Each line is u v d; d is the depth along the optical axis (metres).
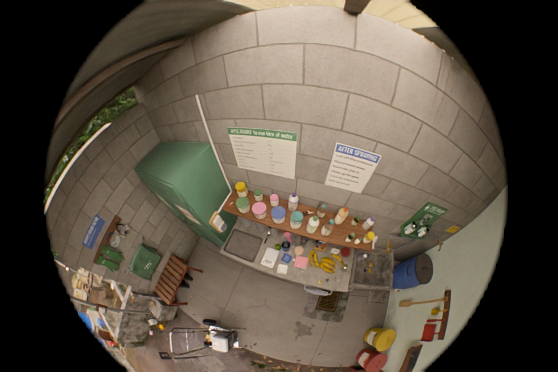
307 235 0.985
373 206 0.874
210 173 1.028
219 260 2.037
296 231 1.011
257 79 0.514
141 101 0.755
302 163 0.839
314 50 0.338
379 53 0.236
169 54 0.397
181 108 0.759
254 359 0.954
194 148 0.936
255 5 0.210
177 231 1.739
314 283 1.096
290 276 1.161
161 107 0.784
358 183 0.778
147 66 0.478
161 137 1.123
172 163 0.840
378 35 0.174
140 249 1.025
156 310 1.036
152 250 1.248
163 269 1.435
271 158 0.889
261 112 0.658
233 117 0.731
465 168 0.266
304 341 1.153
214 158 1.026
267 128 0.728
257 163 0.970
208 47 0.387
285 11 0.211
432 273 0.678
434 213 0.604
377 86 0.351
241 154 0.952
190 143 1.005
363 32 0.194
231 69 0.490
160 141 1.184
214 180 1.099
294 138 0.717
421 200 0.623
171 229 1.617
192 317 1.334
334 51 0.314
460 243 0.455
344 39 0.254
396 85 0.300
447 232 0.637
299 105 0.566
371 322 1.146
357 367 0.609
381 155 0.579
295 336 1.224
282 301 1.611
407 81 0.256
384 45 0.196
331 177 0.831
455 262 0.437
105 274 0.497
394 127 0.441
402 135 0.443
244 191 1.175
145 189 1.132
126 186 0.875
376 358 0.500
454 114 0.180
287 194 1.137
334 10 0.157
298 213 0.962
